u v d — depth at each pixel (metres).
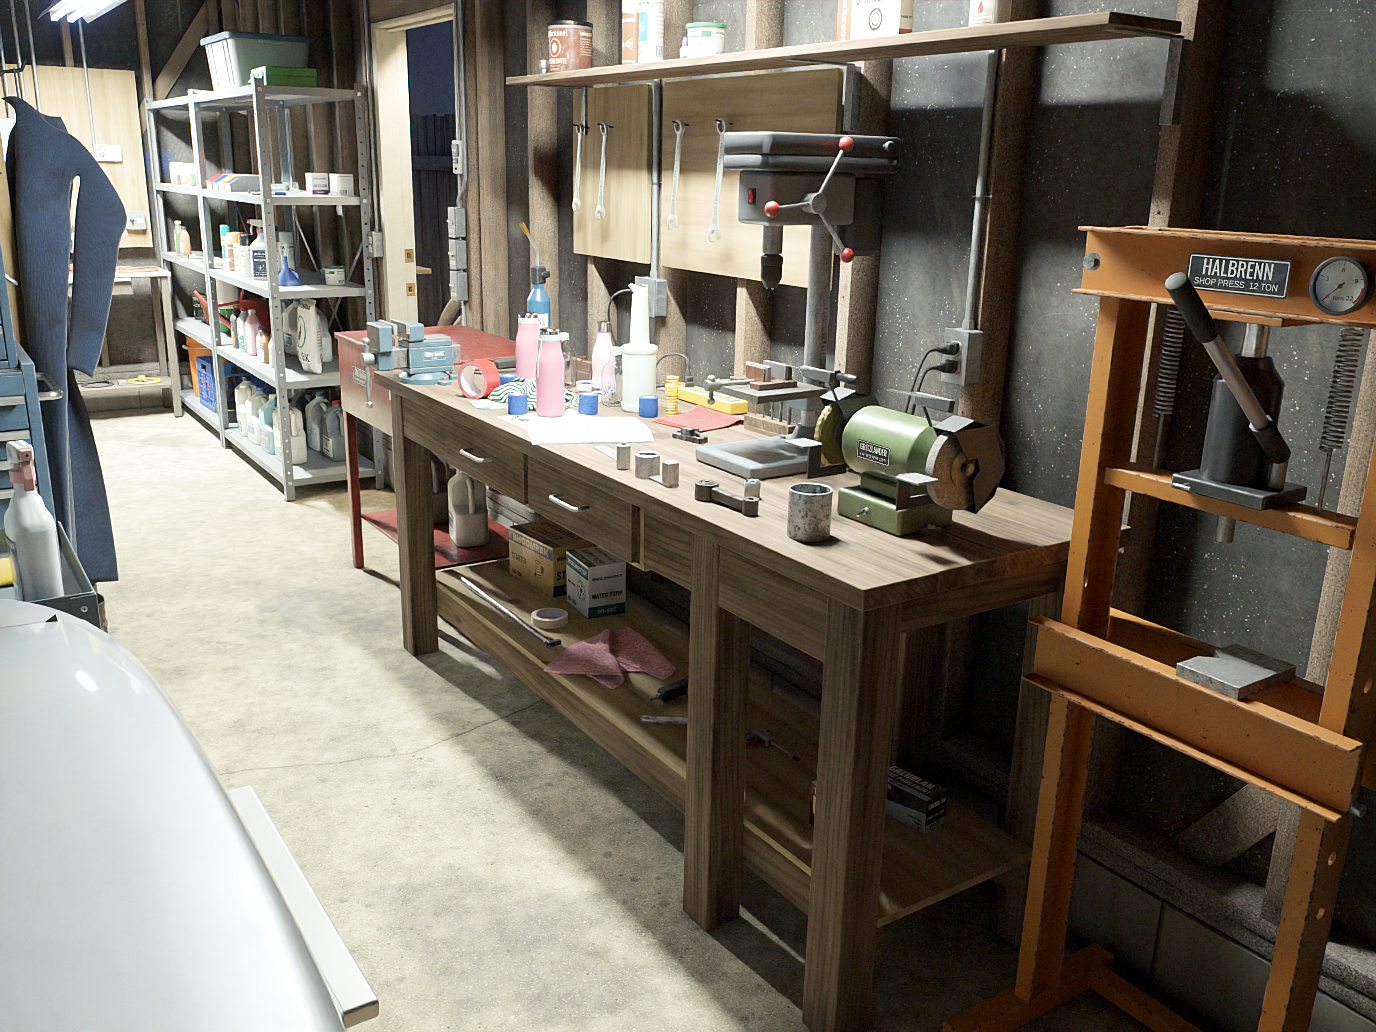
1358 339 1.528
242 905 0.858
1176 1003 2.235
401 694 3.458
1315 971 1.732
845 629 1.897
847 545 1.998
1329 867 1.666
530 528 3.720
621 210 3.475
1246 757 1.692
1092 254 1.766
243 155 7.187
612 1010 2.185
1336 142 1.853
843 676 1.918
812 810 2.357
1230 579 2.114
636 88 3.315
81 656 1.300
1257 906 2.090
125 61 6.842
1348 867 2.006
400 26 4.837
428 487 3.602
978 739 2.684
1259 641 2.084
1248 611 2.093
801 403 2.516
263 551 4.683
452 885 2.552
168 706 1.179
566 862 2.645
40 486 3.061
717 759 2.310
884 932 2.426
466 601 3.535
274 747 3.131
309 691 3.464
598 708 2.877
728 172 3.013
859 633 1.869
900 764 2.627
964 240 2.525
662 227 3.305
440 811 2.841
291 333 5.892
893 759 2.622
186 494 5.446
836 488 2.353
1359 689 1.574
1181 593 2.203
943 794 2.362
